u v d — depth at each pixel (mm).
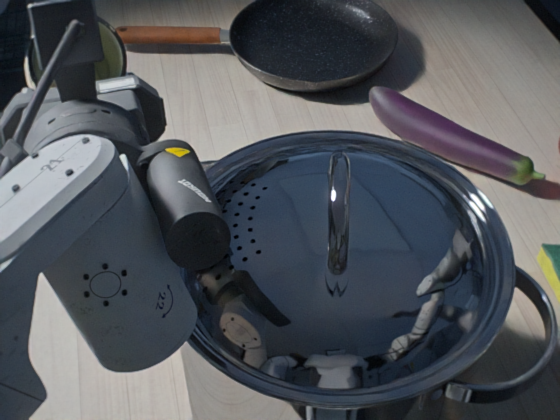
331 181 489
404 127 873
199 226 387
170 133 916
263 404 483
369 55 1015
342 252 478
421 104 953
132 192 392
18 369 340
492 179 857
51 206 351
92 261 378
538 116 936
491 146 833
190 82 988
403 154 615
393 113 878
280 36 1051
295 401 455
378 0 1129
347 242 479
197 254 394
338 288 481
